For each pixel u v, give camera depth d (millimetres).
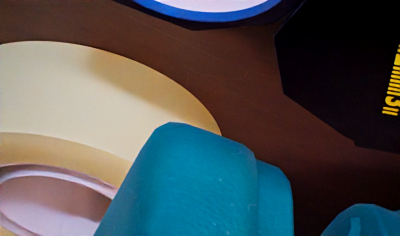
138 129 190
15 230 220
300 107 199
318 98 163
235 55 189
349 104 163
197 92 201
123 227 80
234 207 77
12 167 202
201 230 74
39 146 188
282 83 162
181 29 186
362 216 88
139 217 77
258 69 191
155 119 193
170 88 198
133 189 81
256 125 207
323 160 213
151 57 194
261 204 79
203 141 81
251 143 212
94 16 187
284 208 80
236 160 81
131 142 189
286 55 156
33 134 185
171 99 197
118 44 193
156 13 157
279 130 207
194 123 200
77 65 192
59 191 224
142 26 187
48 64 193
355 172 214
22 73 193
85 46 195
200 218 75
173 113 196
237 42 186
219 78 196
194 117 200
